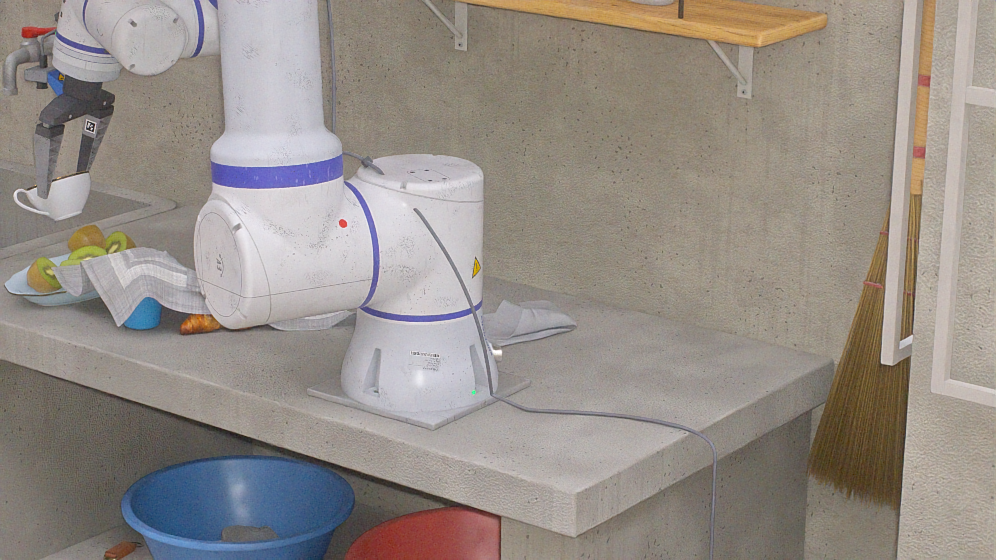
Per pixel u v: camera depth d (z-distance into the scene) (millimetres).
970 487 2386
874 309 2967
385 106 3481
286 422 2904
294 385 2967
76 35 3172
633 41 3177
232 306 2738
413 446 2780
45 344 3157
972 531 2397
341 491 3450
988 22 2252
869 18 2946
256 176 2697
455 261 2835
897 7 2918
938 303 2314
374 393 2876
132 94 3813
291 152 2695
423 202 2798
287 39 2685
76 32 3171
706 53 3109
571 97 3264
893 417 2989
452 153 3422
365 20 3465
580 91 3252
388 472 2815
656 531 2864
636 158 3220
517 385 2952
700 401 2928
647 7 3003
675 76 3148
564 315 3176
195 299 3145
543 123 3305
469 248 2847
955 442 2384
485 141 3378
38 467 3447
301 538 3280
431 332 2849
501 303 3233
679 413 2886
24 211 3985
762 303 3148
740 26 2889
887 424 2991
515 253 3393
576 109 3264
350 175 3557
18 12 3937
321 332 3170
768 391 2968
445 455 2751
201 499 3536
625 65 3194
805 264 3091
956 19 2272
